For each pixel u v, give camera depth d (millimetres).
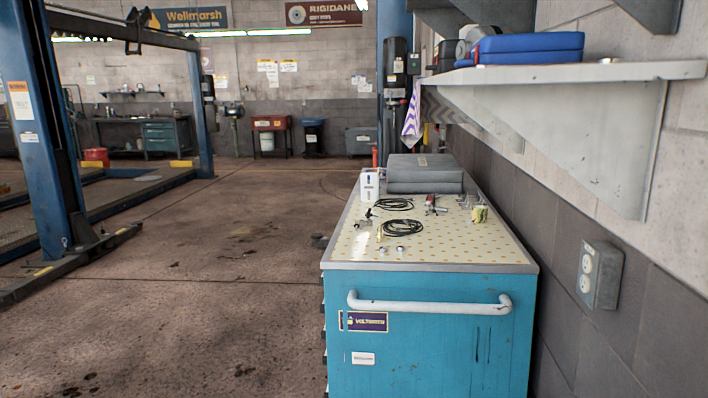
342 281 1142
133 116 9816
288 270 3604
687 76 549
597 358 840
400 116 3038
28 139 3613
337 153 9562
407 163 1949
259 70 9264
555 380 1062
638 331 697
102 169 7530
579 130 662
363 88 9135
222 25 9103
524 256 1134
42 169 3672
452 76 681
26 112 3552
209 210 5438
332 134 9463
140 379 2301
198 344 2597
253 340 2621
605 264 740
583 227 902
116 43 9441
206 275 3549
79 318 2934
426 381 1193
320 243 4011
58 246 3853
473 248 1197
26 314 3009
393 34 3100
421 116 2006
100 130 10006
